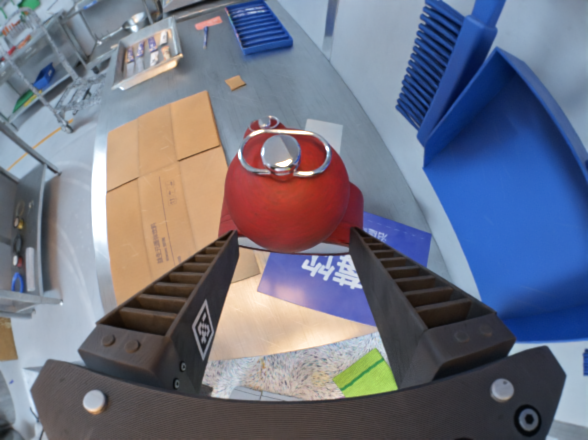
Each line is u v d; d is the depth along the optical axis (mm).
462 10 186
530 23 117
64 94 1302
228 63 575
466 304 67
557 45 102
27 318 959
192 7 715
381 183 467
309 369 358
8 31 774
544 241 165
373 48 393
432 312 67
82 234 1220
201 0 711
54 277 1118
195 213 432
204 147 477
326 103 529
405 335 68
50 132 1505
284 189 100
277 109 519
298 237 108
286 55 586
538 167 158
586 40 68
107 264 402
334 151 116
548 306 161
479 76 144
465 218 263
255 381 349
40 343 955
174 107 514
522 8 114
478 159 224
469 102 179
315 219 105
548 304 161
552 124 131
